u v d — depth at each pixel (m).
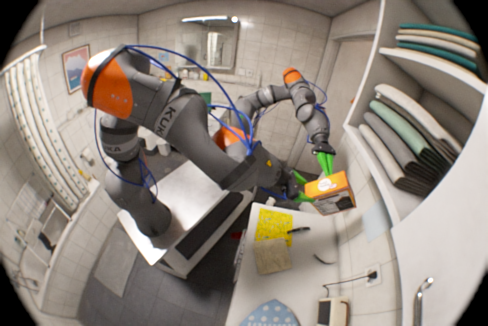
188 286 1.069
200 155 0.297
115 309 0.620
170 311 0.834
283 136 2.305
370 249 0.438
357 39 0.734
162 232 0.686
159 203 0.684
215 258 1.335
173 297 0.950
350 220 0.655
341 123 1.779
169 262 1.093
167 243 0.659
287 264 0.607
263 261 0.613
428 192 0.226
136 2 0.729
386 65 0.262
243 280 0.541
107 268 0.906
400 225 0.148
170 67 1.762
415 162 0.179
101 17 0.642
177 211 0.809
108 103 0.198
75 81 0.799
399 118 0.223
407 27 0.111
